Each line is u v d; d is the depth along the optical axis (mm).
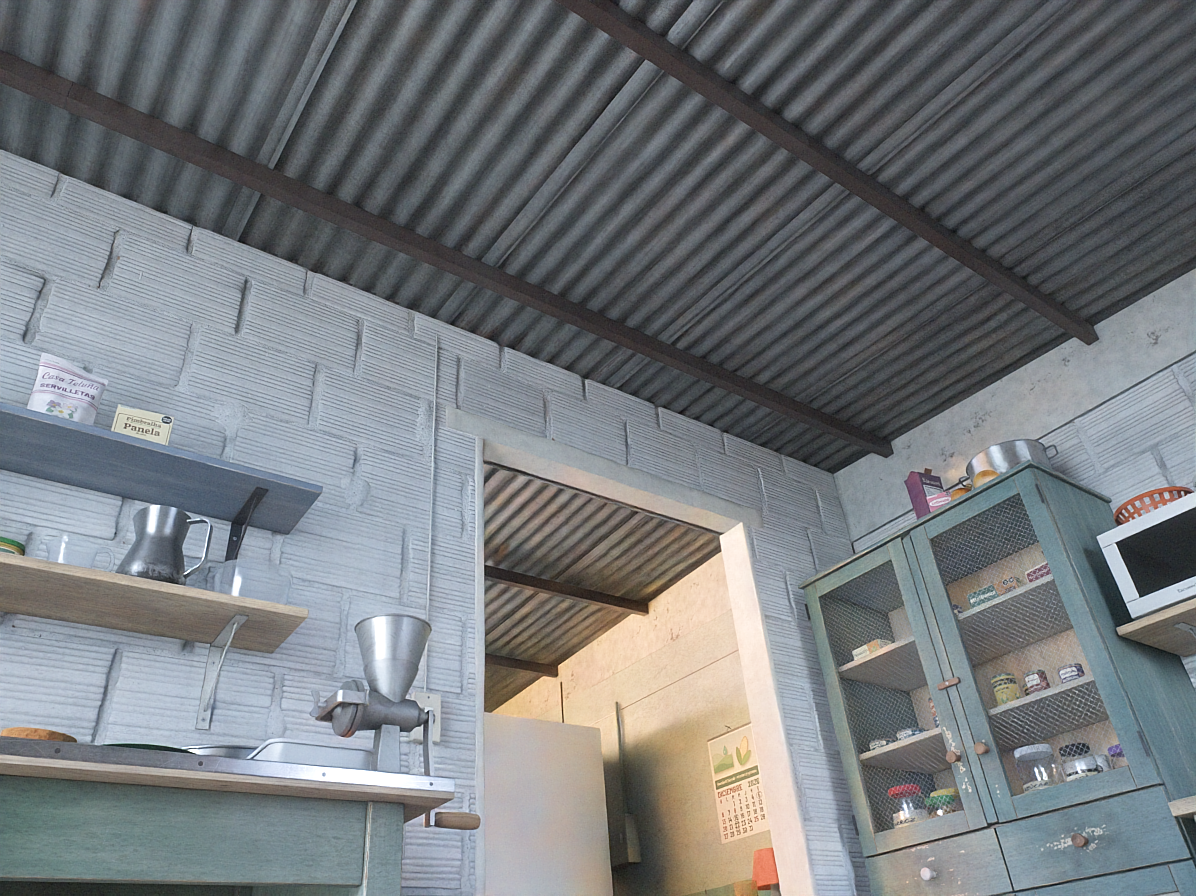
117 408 1862
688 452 3243
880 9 2003
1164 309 2809
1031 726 2600
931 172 2401
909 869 2508
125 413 1864
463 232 2504
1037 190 2483
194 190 2331
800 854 2605
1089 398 2931
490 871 3442
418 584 2272
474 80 2107
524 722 3867
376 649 1556
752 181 2405
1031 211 2545
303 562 2112
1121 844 2089
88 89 2050
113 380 2058
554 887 3565
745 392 3123
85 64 2010
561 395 2974
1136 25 2067
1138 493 2720
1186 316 2747
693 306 2840
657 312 2856
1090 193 2495
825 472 3741
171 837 1097
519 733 3825
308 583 2101
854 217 2548
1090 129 2315
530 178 2358
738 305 2835
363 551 2222
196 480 1897
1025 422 3098
